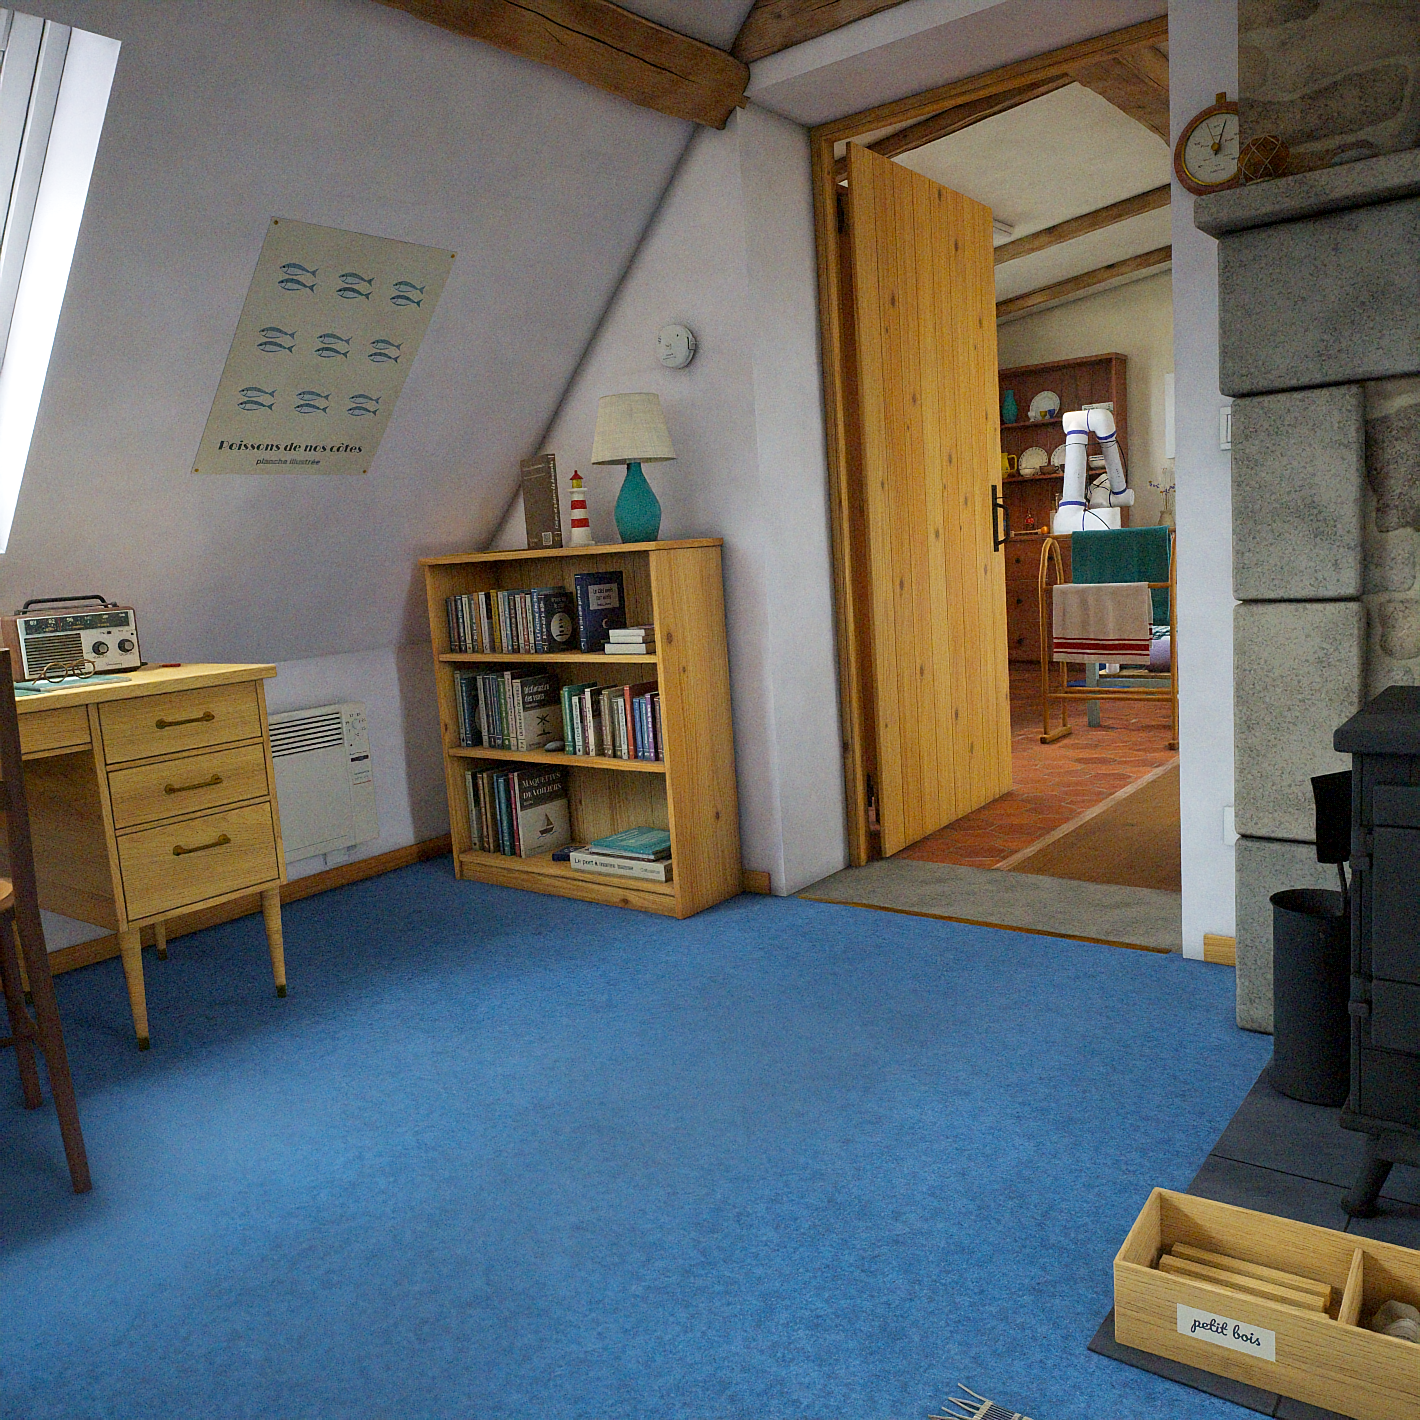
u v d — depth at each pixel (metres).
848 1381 1.337
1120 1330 1.358
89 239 2.179
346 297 2.645
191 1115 2.113
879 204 3.309
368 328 2.748
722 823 3.151
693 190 3.010
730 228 2.960
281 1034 2.456
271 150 2.286
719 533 3.122
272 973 2.835
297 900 3.451
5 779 1.797
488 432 3.283
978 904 2.991
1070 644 4.987
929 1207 1.669
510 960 2.812
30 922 1.844
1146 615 4.776
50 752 2.243
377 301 2.709
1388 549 1.932
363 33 2.240
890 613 3.421
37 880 2.554
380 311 2.736
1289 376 1.951
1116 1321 1.359
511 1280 1.567
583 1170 1.833
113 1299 1.585
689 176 3.011
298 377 2.716
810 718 3.238
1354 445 1.914
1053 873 3.210
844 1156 1.822
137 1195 1.850
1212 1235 1.457
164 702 2.410
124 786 2.351
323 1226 1.726
